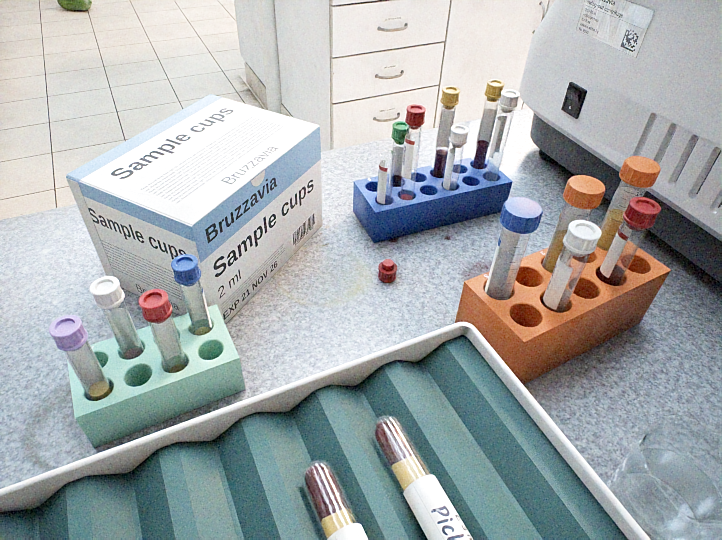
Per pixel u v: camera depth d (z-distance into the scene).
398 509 0.179
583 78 0.459
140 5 3.763
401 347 0.222
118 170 0.355
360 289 0.419
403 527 0.174
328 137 1.982
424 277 0.432
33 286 0.411
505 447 0.200
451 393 0.220
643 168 0.335
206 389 0.328
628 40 0.412
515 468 0.194
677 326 0.400
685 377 0.365
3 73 2.834
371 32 1.749
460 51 1.952
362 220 0.477
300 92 2.138
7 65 2.914
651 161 0.342
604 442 0.326
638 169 0.334
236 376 0.334
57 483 0.180
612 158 0.453
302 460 0.197
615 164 0.453
